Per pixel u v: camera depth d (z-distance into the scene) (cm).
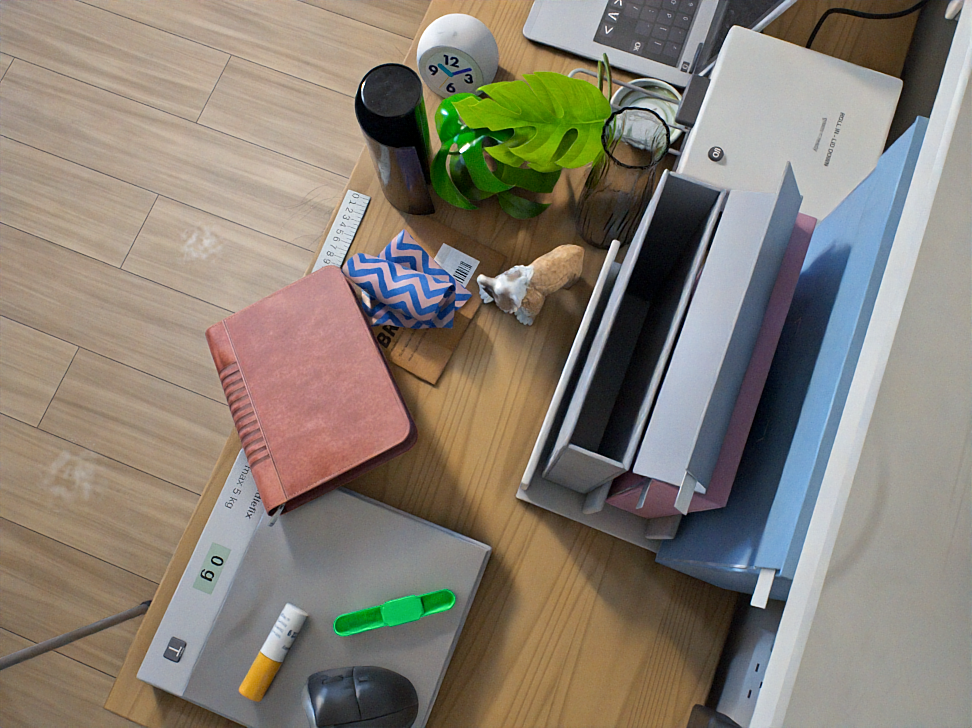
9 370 168.7
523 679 84.1
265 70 184.2
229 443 90.2
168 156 179.5
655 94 90.2
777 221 55.5
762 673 64.8
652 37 100.0
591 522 86.4
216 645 81.9
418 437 90.1
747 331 54.9
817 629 20.5
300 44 185.6
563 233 95.5
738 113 81.7
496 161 93.8
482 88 89.4
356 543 84.1
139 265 173.7
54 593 158.2
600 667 84.3
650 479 59.3
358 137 180.0
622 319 91.1
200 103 182.4
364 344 86.0
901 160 52.4
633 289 89.9
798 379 58.4
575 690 83.8
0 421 166.2
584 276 94.2
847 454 21.9
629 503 78.2
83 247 174.8
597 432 88.2
